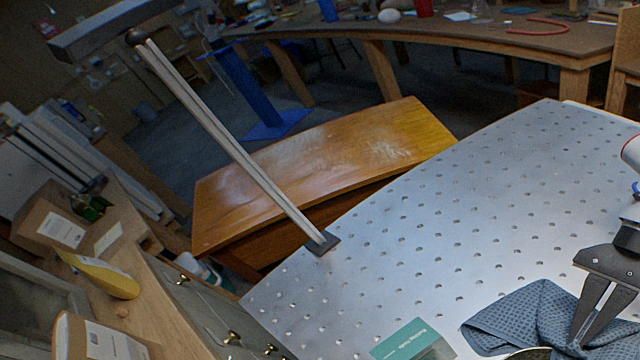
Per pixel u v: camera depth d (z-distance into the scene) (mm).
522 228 692
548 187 726
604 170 738
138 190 1114
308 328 649
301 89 1983
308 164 1333
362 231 714
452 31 950
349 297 664
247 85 1647
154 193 1415
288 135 2059
